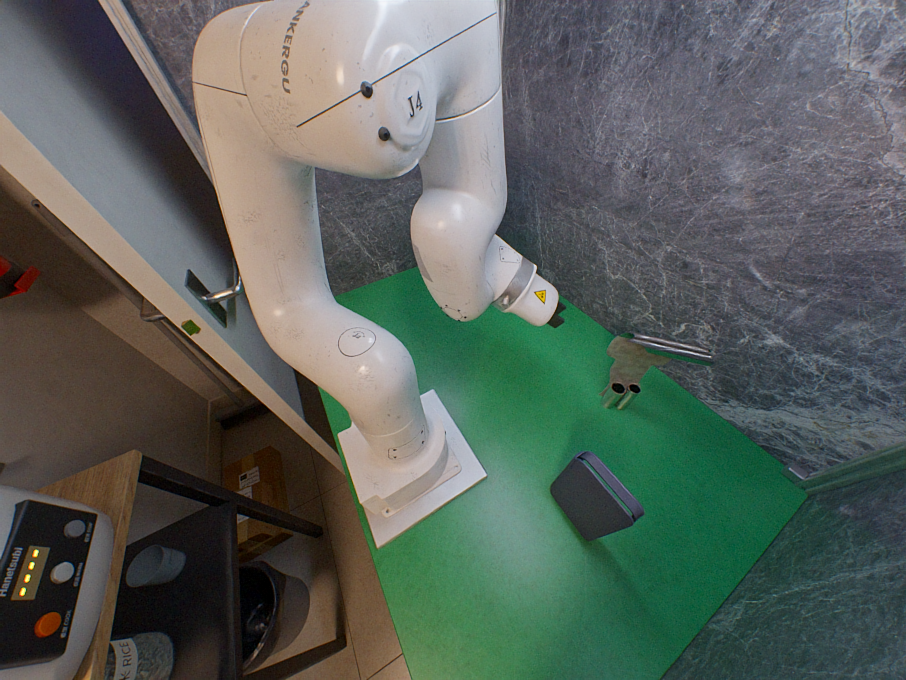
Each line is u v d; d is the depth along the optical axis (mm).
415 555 381
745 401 448
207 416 1374
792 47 276
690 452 454
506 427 495
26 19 333
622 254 529
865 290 299
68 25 421
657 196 438
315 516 1145
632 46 387
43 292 849
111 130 423
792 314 359
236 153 195
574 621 333
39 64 325
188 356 1137
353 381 234
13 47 296
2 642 248
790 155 307
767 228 347
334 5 120
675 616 331
